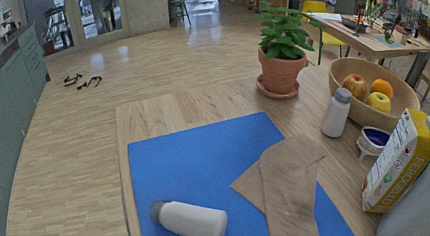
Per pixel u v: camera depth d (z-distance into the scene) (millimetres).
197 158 451
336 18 1937
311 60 1797
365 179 357
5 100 1426
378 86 530
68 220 1216
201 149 469
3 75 1410
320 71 719
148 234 330
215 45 3143
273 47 529
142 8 3402
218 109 570
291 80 566
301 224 332
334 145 467
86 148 1714
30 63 2026
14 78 1626
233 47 3081
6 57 1464
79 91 2385
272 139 485
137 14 3435
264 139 486
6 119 1410
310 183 392
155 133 511
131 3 3278
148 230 336
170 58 2866
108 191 1416
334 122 459
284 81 564
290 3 4303
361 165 418
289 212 349
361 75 639
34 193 1339
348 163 426
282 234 323
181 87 2337
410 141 227
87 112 2077
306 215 340
